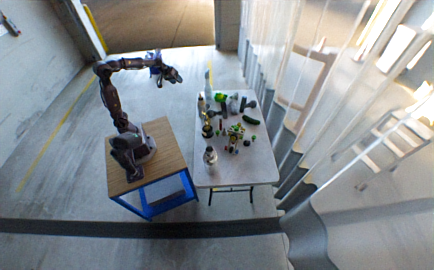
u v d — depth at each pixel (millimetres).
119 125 894
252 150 1159
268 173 1051
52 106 2730
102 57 3707
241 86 2836
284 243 1429
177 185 1535
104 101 795
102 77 687
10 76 2097
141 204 1676
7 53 2042
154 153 1155
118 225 1553
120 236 1487
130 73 3247
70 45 3204
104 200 1699
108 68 685
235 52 3640
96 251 1401
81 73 3397
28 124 2373
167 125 1313
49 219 1566
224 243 1451
